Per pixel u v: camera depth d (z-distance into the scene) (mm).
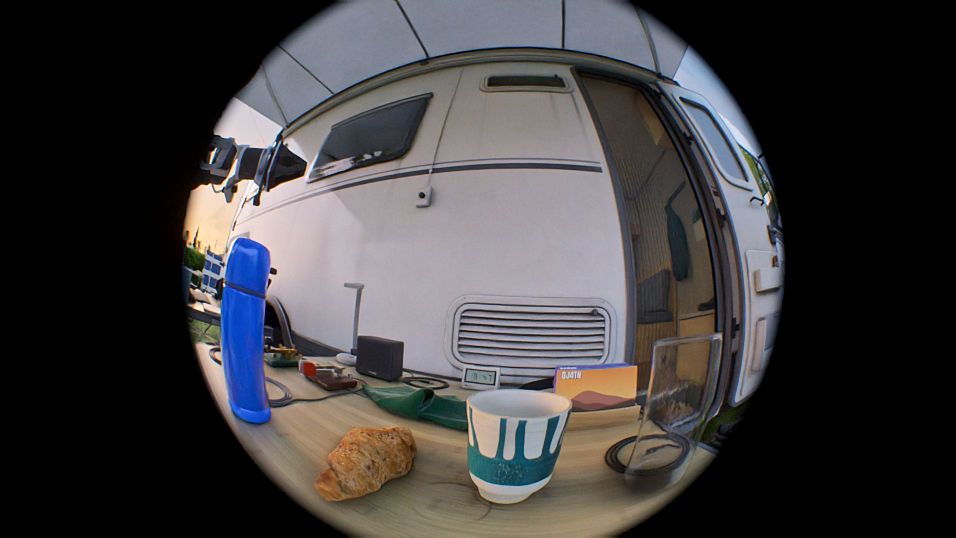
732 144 528
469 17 773
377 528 50
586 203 747
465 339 690
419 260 789
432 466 165
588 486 116
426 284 761
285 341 770
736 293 515
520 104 940
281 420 135
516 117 914
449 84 1097
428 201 830
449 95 1052
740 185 497
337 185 995
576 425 268
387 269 802
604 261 684
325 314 802
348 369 496
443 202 837
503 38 975
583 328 643
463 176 856
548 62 1062
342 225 906
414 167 915
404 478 132
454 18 776
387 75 1237
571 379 317
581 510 81
